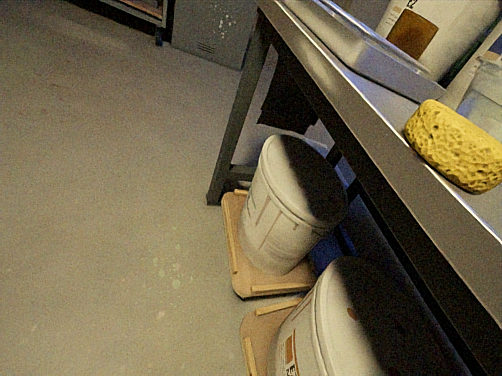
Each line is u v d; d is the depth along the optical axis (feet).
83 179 2.363
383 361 1.169
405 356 1.247
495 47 1.215
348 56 0.878
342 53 0.905
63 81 3.100
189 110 3.956
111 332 1.717
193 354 1.848
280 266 2.102
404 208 0.673
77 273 1.852
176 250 2.322
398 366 1.190
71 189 2.248
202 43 5.377
